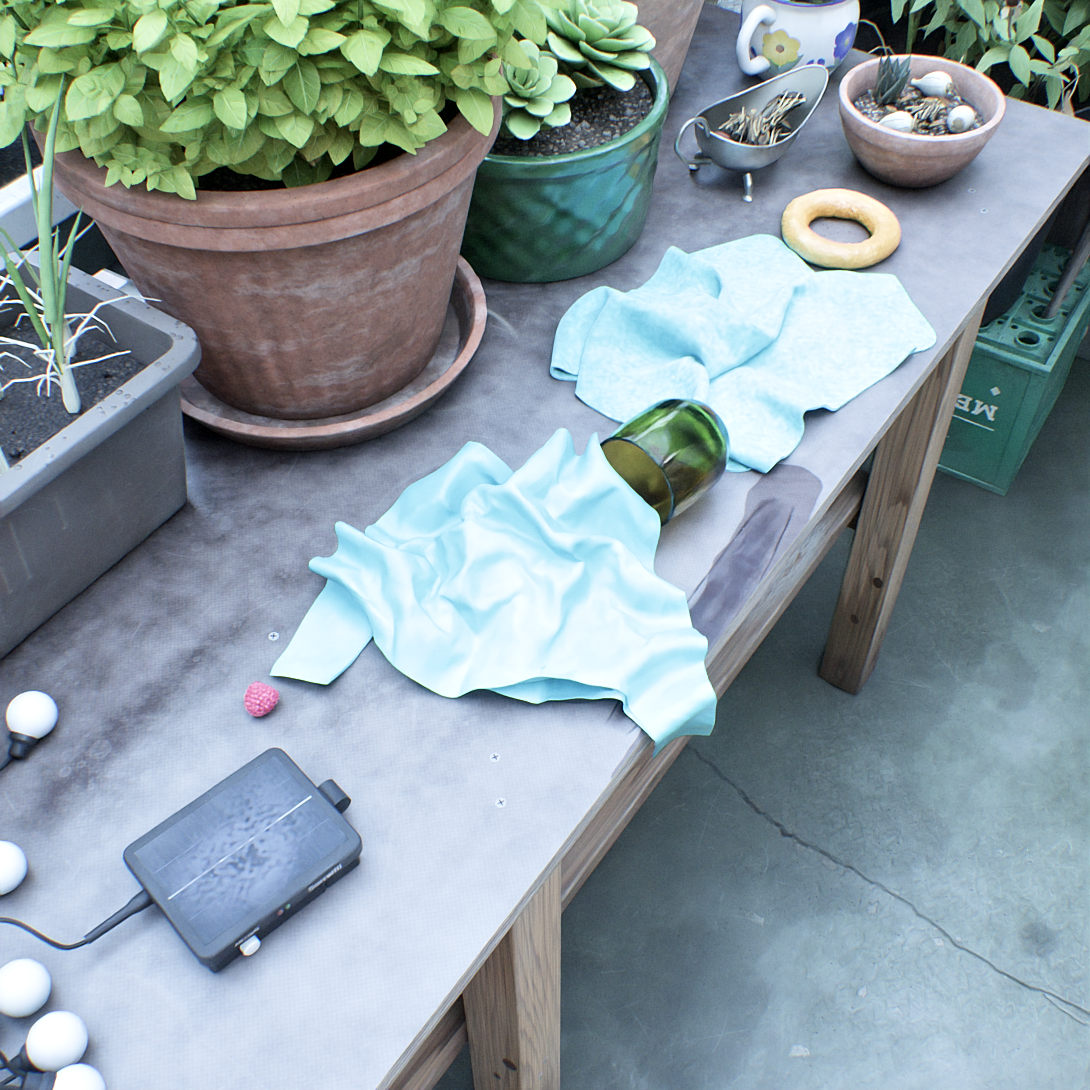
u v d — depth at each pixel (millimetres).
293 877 779
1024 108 1393
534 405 1093
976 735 1795
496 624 916
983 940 1601
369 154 888
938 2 1521
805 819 1712
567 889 1255
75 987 767
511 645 898
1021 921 1617
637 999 1556
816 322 1151
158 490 975
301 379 1020
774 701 1834
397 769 863
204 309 958
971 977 1571
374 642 932
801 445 1060
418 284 994
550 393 1103
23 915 797
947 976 1572
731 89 1422
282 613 950
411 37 788
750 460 1032
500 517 939
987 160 1329
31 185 886
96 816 841
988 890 1644
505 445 1062
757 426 1071
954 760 1769
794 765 1766
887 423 1088
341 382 1033
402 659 894
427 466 1047
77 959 778
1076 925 1613
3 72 810
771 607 1480
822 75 1304
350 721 888
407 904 800
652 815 1717
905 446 1495
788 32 1359
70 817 841
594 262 1199
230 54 768
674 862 1673
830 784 1746
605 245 1190
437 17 838
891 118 1242
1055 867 1665
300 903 791
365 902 801
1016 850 1681
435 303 1046
